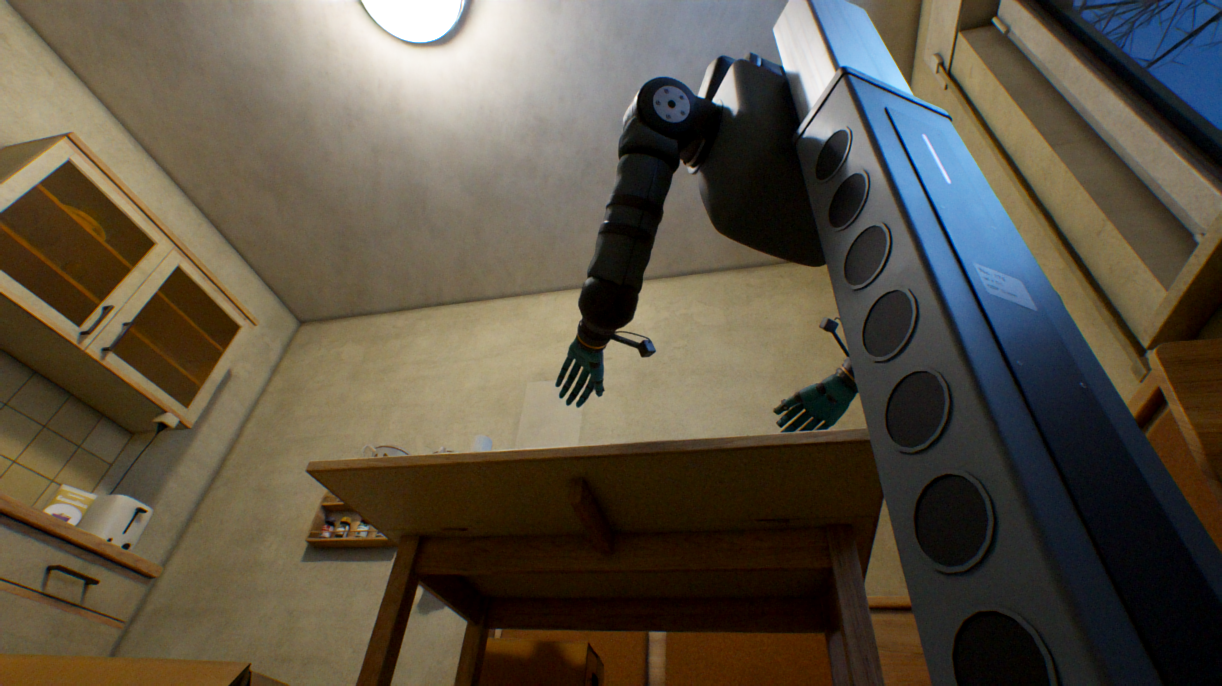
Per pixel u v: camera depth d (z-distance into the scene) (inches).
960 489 12.95
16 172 79.33
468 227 118.02
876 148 20.05
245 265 129.94
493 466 40.98
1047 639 10.40
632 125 31.44
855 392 43.16
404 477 43.38
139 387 91.94
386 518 49.39
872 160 19.98
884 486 15.17
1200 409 33.16
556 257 122.18
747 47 87.81
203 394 102.66
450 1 83.37
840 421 92.68
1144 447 14.13
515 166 106.58
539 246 120.32
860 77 23.75
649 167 30.80
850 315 18.70
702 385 103.66
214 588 99.88
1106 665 9.64
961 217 18.56
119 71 98.57
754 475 39.12
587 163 104.98
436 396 117.26
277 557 100.98
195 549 106.36
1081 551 11.10
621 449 38.63
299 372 132.39
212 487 115.47
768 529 45.11
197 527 109.65
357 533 97.62
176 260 100.22
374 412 118.44
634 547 46.70
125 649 96.27
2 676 22.18
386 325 135.99
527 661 63.14
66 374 89.75
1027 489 11.68
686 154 33.63
